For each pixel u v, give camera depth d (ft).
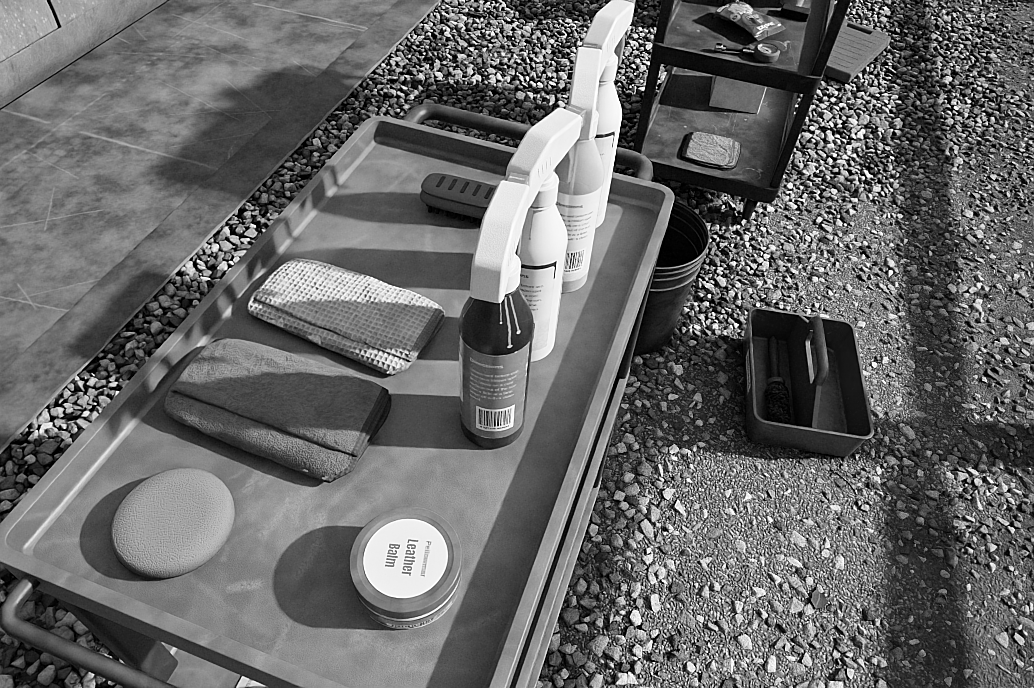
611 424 3.724
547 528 2.086
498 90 8.966
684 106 8.050
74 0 7.262
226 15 9.805
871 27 10.548
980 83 9.619
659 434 5.741
